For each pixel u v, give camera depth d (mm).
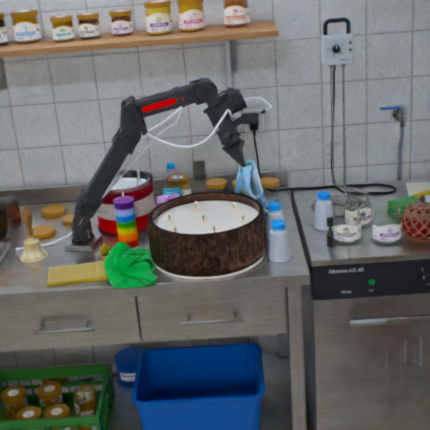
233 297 2058
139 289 2029
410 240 2148
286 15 2448
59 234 2396
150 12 2296
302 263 2069
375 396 2255
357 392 2250
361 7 2438
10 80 2533
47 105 2563
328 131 2589
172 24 2343
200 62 2506
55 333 2054
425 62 2501
